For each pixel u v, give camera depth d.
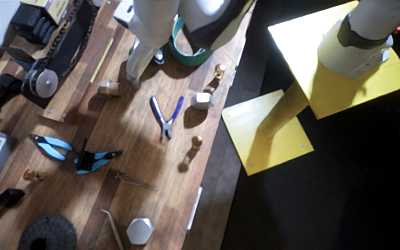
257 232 1.380
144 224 0.583
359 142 1.551
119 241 0.589
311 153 1.525
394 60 0.768
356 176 1.485
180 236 0.602
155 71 0.742
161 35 0.526
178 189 0.636
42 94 0.600
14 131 0.678
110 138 0.676
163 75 0.738
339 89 0.734
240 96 1.642
